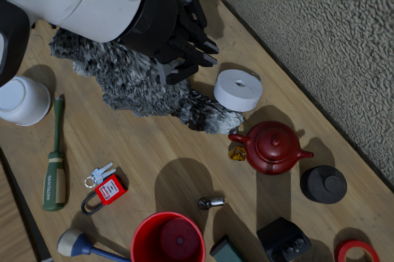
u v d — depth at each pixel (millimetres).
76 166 537
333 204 459
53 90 585
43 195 498
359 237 442
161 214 399
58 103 558
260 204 474
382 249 434
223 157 502
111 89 482
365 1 318
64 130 559
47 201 492
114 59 411
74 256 496
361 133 503
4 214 613
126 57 426
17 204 618
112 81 443
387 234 438
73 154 544
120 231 495
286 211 466
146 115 538
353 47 382
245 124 512
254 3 551
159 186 505
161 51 307
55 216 518
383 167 510
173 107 488
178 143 520
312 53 480
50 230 513
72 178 532
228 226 473
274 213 468
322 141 486
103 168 524
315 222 456
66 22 219
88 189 522
